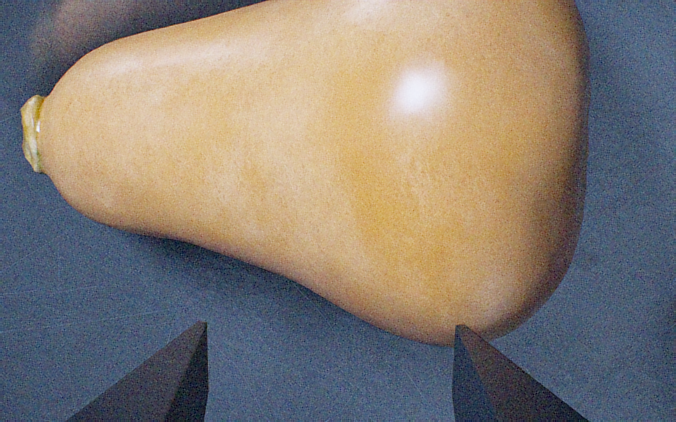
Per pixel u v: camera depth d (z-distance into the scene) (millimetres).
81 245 339
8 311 347
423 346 362
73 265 342
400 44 261
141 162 287
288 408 369
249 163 276
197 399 223
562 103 264
